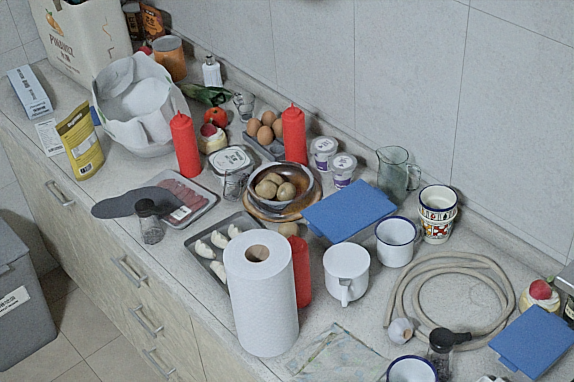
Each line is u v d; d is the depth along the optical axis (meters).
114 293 2.143
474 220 1.591
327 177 1.788
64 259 2.500
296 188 1.746
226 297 1.526
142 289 1.856
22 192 2.485
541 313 1.374
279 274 1.267
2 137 2.280
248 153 1.812
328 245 1.617
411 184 1.703
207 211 1.726
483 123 1.449
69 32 2.026
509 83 1.346
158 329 1.877
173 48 2.081
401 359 1.293
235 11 1.960
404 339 1.386
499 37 1.311
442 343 1.278
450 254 1.561
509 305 1.437
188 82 2.146
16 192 2.479
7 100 2.139
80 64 2.088
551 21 1.210
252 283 1.260
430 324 1.426
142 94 2.021
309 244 1.623
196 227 1.688
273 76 1.974
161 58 2.087
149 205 1.598
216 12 2.040
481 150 1.491
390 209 1.604
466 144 1.517
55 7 1.970
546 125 1.327
